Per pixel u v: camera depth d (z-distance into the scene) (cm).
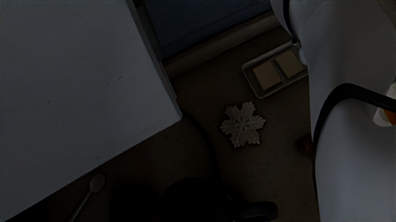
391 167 15.0
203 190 62.2
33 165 22.1
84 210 74.1
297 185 87.2
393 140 16.2
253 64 93.5
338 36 27.2
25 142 19.7
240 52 94.4
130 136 28.6
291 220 84.4
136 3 18.9
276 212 68.3
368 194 14.6
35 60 15.6
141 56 21.6
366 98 20.2
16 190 22.9
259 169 86.5
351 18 29.2
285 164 88.1
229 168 85.1
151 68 23.2
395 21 106.2
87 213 74.1
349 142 16.9
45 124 19.9
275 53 95.5
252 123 88.7
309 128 92.0
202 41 87.5
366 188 14.8
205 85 89.9
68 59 17.4
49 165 23.6
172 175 81.7
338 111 19.4
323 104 21.1
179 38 81.0
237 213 64.1
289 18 39.2
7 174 20.7
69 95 19.6
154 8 68.1
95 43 18.0
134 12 18.5
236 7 84.6
